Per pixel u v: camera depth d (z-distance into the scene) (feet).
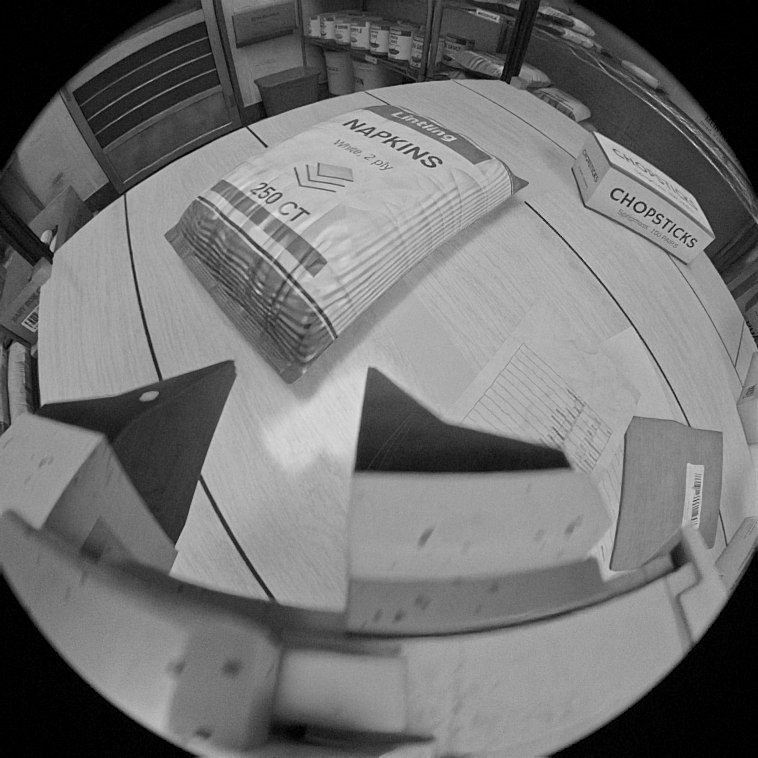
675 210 0.821
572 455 0.748
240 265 0.707
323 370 0.814
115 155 3.932
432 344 0.843
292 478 0.726
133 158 4.318
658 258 1.029
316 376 0.808
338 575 0.654
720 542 0.604
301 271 0.658
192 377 0.267
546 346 0.851
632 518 0.666
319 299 0.666
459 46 2.610
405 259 0.758
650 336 0.886
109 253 0.954
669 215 0.864
